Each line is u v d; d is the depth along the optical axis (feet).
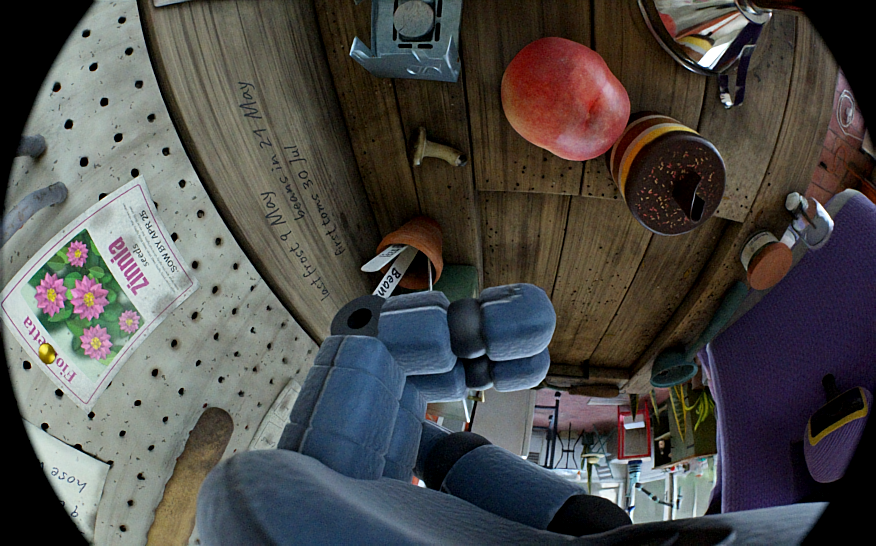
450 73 0.570
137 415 0.265
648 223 0.543
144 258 0.312
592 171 0.727
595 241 1.009
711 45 0.264
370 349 0.175
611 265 1.066
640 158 0.455
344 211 0.910
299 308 0.740
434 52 0.567
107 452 0.168
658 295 1.097
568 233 1.022
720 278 0.801
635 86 0.502
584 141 0.465
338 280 0.920
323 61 0.640
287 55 0.507
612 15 0.387
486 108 0.684
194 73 0.295
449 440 0.213
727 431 0.712
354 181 0.941
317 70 0.631
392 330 0.187
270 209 0.598
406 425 0.199
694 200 0.429
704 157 0.382
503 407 6.470
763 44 0.168
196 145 0.365
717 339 1.027
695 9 0.218
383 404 0.167
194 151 0.375
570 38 0.474
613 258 1.038
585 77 0.374
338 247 0.902
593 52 0.372
